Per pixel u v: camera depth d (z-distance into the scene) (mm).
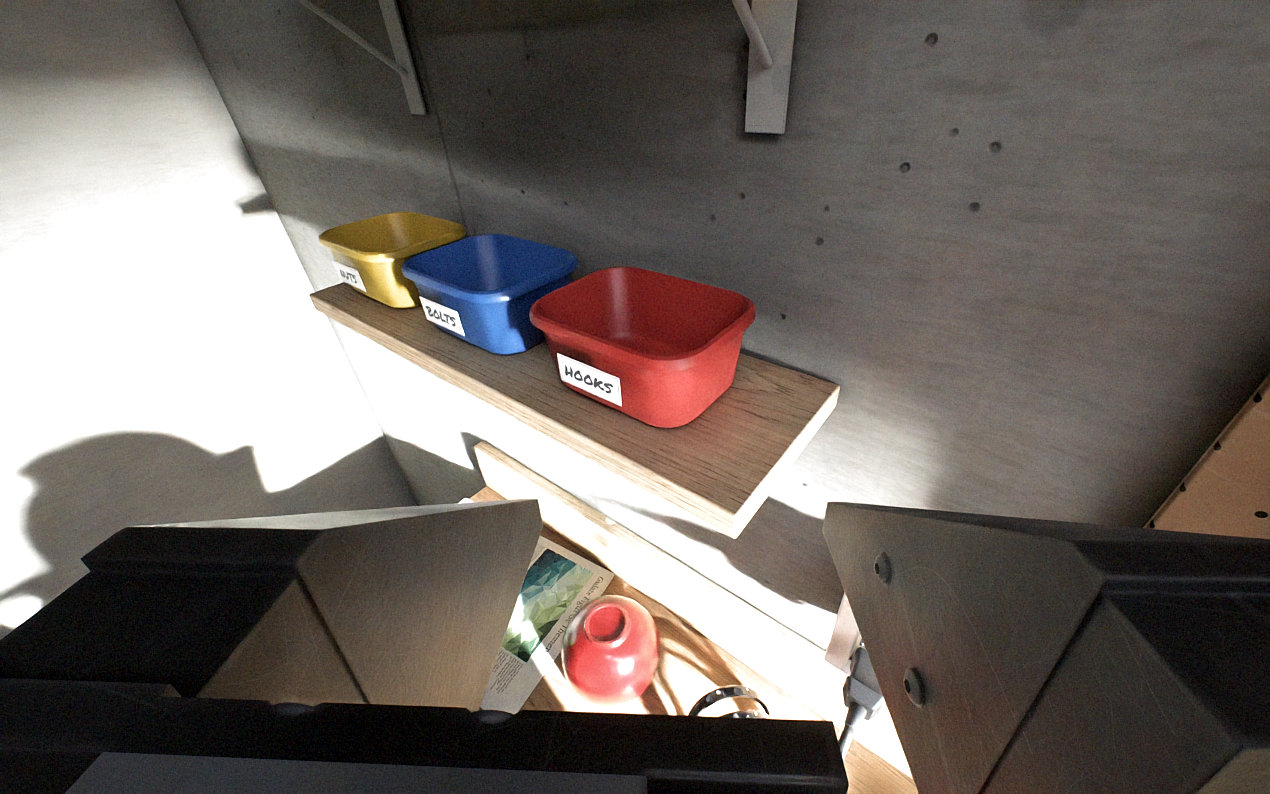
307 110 612
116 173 705
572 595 648
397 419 1030
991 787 67
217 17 639
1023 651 60
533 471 725
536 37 348
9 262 657
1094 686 50
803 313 325
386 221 519
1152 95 188
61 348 719
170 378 826
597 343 275
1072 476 271
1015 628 62
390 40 438
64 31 632
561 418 314
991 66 211
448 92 434
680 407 283
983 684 68
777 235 309
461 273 439
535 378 354
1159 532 62
